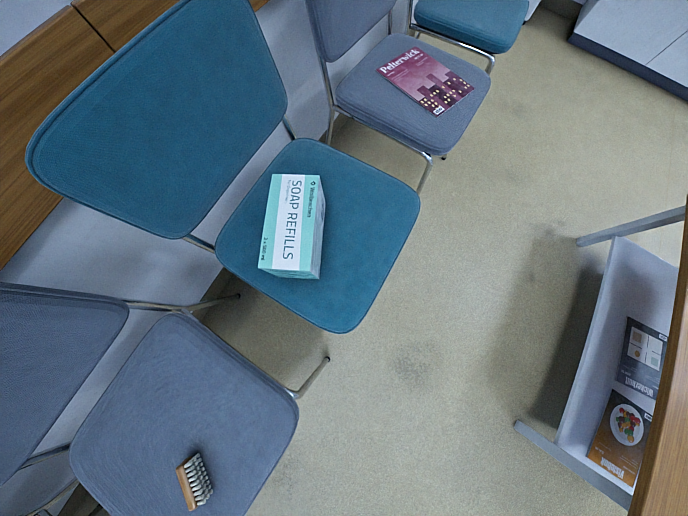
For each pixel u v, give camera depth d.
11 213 0.285
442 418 0.863
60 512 0.671
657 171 1.182
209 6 0.293
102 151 0.268
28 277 0.346
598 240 0.960
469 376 0.904
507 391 0.888
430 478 0.806
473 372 0.908
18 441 0.315
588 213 1.102
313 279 0.517
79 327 0.332
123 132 0.278
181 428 0.438
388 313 0.969
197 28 0.294
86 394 0.570
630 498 0.459
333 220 0.557
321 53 0.548
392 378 0.903
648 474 0.445
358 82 0.671
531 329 0.952
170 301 0.720
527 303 0.982
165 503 0.398
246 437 0.433
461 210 1.094
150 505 0.395
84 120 0.241
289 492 0.790
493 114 1.258
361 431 0.850
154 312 0.675
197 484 0.390
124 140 0.284
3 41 0.217
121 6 0.279
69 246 0.384
